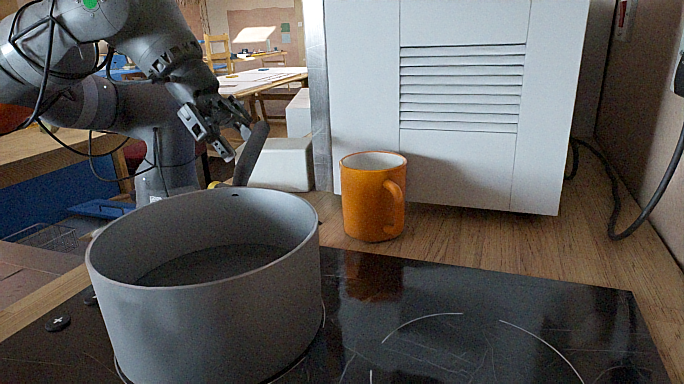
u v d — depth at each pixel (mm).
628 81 701
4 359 352
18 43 683
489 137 512
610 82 822
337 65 548
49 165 1616
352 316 383
